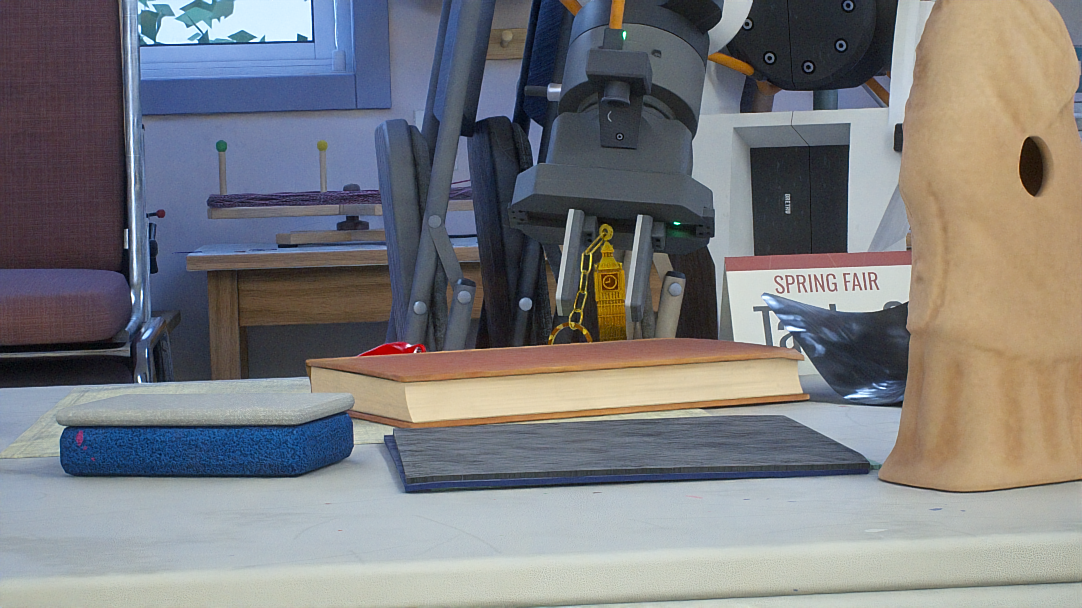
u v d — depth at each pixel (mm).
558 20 2771
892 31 1673
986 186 912
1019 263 917
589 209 1484
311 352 4867
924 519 838
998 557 799
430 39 4858
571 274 1464
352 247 4280
